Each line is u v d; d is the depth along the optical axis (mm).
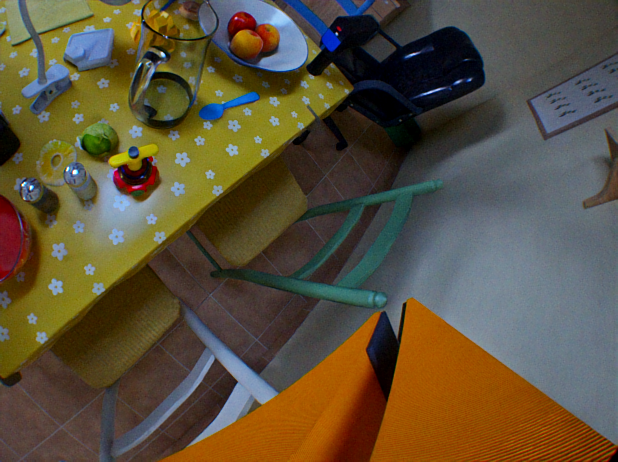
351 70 1162
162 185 396
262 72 576
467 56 862
